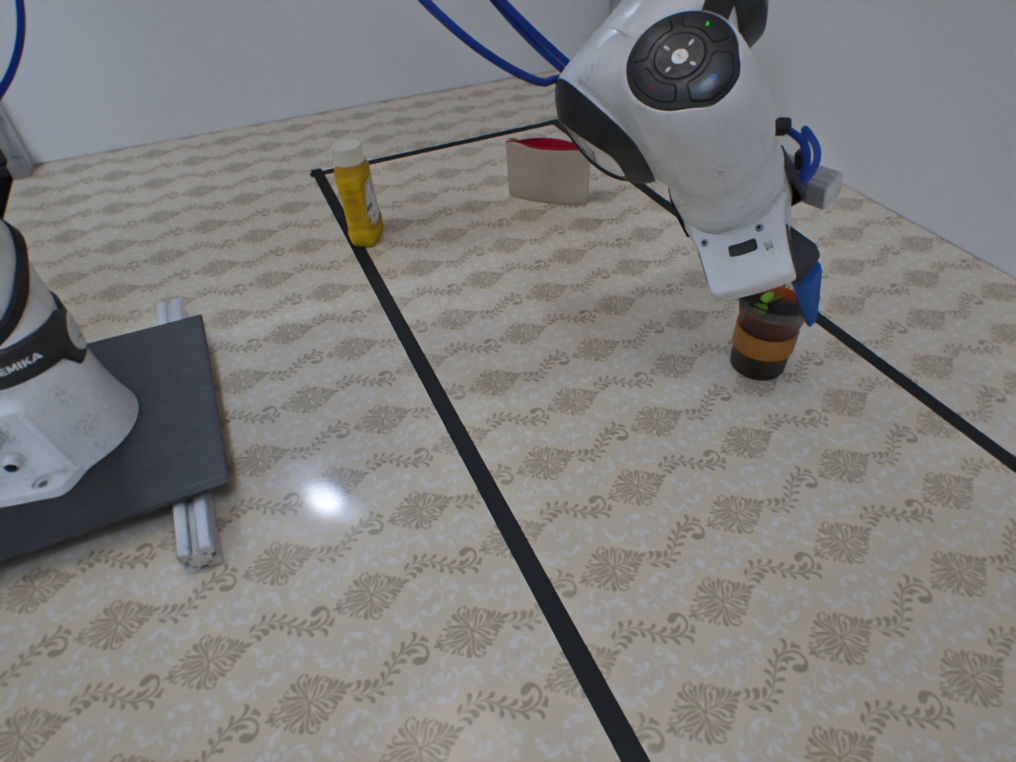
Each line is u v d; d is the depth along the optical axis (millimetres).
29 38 1123
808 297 607
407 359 801
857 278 906
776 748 476
